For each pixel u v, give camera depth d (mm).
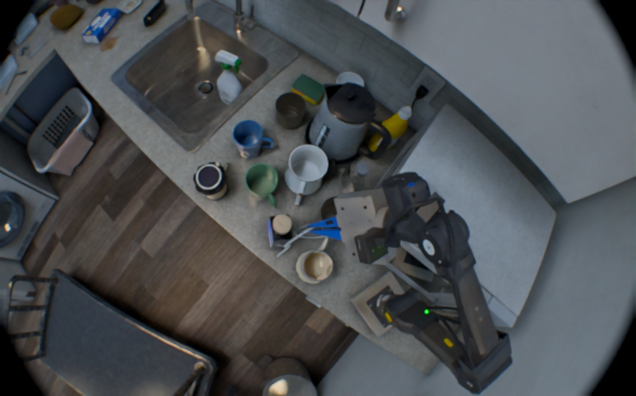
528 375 432
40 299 1323
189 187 813
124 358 1131
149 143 828
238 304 1578
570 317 432
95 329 1140
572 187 307
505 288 579
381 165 912
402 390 804
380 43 760
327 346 1579
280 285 1642
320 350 1567
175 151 834
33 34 878
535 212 647
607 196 506
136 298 1486
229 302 1574
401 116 734
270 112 909
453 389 615
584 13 148
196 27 1028
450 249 363
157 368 1152
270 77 940
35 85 1281
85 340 1107
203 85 1089
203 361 1206
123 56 899
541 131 293
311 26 867
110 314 1183
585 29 159
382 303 720
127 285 1496
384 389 895
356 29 770
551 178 329
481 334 369
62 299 1140
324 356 1560
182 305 1525
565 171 301
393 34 343
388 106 961
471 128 678
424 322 579
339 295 792
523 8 198
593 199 563
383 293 786
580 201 619
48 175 1563
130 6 950
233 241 1670
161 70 1051
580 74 199
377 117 957
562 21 174
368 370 1111
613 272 375
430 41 315
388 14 277
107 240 1543
